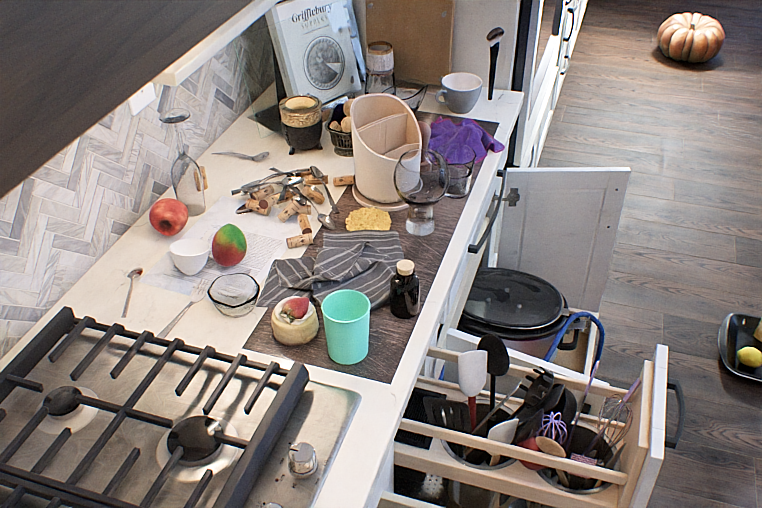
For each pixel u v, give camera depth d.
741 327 2.561
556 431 1.362
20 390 1.155
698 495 2.056
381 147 1.532
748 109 3.801
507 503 1.599
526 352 2.035
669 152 3.476
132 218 1.497
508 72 1.935
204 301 1.325
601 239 2.196
